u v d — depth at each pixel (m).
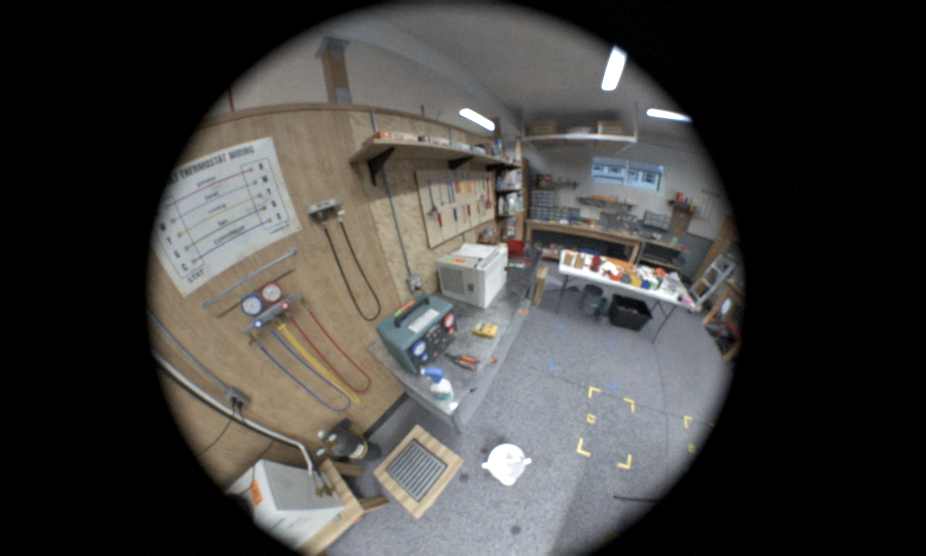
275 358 0.556
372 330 1.013
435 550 0.427
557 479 0.703
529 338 1.889
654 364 1.093
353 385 0.963
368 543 0.433
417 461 0.813
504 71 0.823
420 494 0.633
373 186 0.763
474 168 1.425
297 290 0.609
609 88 0.631
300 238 0.567
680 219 1.439
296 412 0.647
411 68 0.591
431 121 0.866
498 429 1.146
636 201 1.949
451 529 0.552
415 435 1.005
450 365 0.818
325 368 0.785
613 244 2.672
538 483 0.722
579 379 1.318
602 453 0.726
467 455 1.010
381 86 0.912
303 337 0.665
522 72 0.803
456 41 0.494
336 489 0.555
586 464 0.712
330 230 0.666
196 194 0.192
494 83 1.034
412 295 1.233
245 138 0.252
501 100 1.390
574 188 2.641
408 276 1.153
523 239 3.623
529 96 1.223
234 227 0.341
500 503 0.667
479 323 0.996
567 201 2.890
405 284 1.150
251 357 0.461
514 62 0.683
